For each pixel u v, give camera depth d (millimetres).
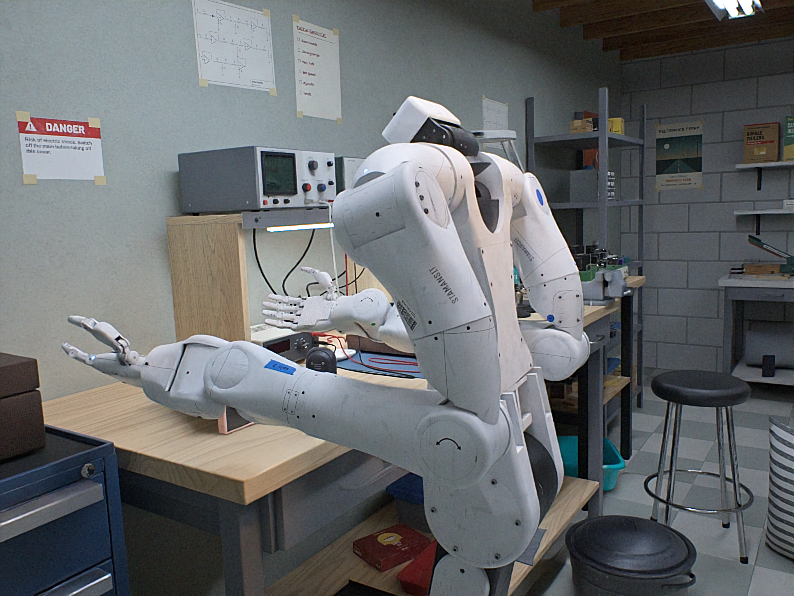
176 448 1080
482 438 682
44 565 946
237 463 1005
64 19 1411
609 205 3340
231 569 1027
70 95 1428
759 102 4406
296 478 1032
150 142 1597
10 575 907
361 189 728
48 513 912
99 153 1488
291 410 795
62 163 1419
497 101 3165
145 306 1605
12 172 1336
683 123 4674
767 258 4501
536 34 3523
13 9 1324
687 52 4603
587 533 2061
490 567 909
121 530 1047
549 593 2190
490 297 903
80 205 1457
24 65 1346
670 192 4783
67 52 1419
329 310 1362
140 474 1141
